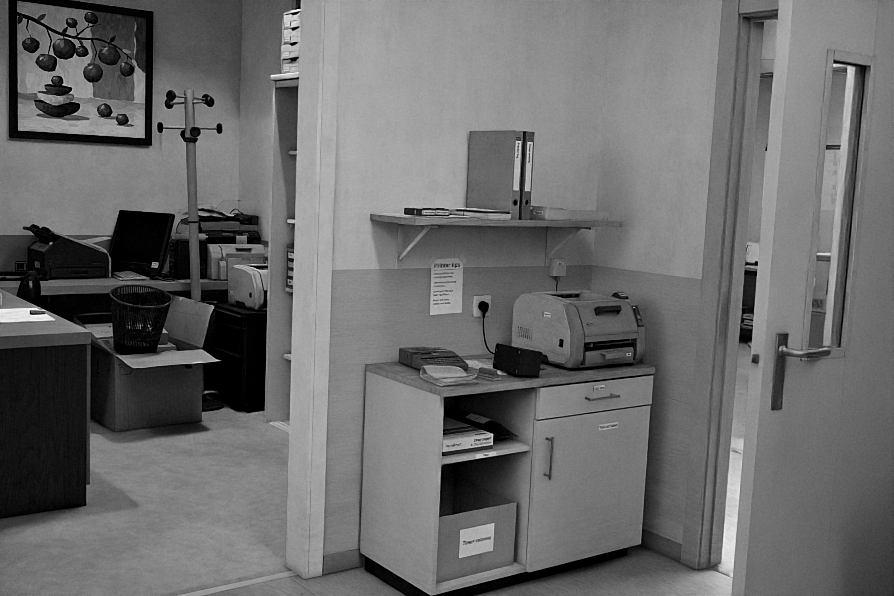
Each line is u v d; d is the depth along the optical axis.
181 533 3.990
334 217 3.500
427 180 3.713
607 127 4.170
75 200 6.381
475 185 3.768
